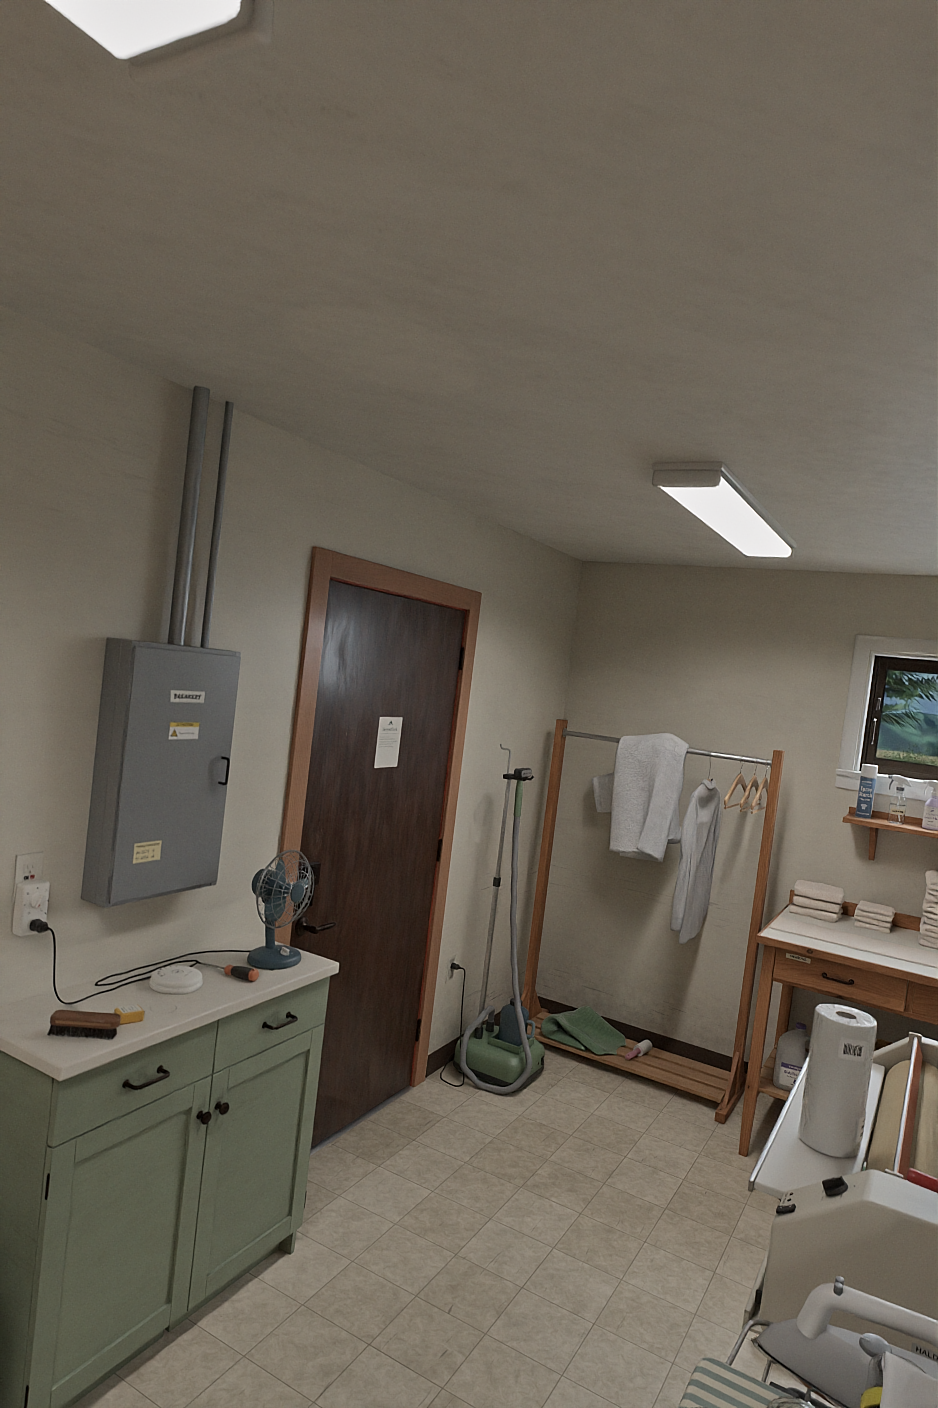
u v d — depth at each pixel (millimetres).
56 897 2140
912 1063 2097
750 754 4213
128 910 2335
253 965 2473
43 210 1393
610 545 4045
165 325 1847
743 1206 3161
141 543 2227
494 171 1138
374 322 1696
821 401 1842
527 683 4268
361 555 3014
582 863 4628
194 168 1216
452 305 1574
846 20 823
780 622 4157
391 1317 2428
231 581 2509
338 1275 2568
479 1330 2418
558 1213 2991
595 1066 4177
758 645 4205
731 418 2022
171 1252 2177
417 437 2520
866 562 3704
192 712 2306
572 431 2277
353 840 3179
